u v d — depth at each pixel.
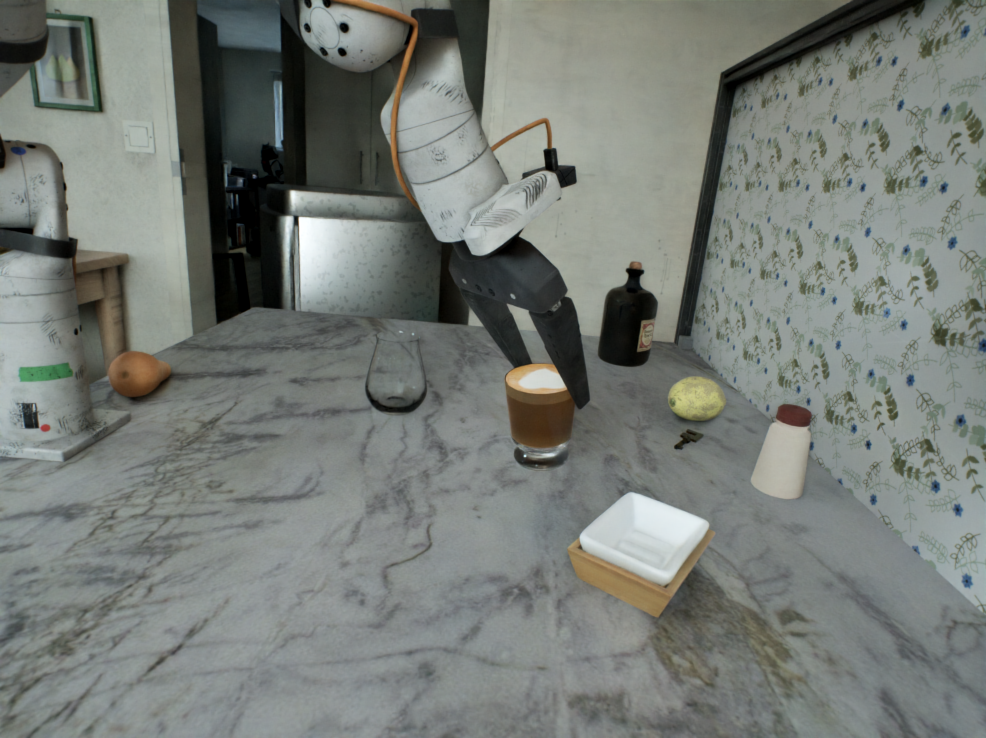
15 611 0.438
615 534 0.556
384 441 0.778
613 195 1.660
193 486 0.630
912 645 0.485
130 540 0.532
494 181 0.454
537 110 1.626
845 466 0.762
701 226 1.350
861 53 0.800
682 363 1.281
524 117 1.637
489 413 0.905
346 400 0.907
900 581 0.570
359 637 0.444
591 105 1.601
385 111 0.424
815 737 0.391
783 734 0.392
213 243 4.627
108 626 0.433
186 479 0.643
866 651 0.474
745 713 0.406
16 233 0.615
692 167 1.607
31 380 0.649
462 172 0.437
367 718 0.378
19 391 0.648
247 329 1.251
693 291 1.401
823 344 0.838
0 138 0.583
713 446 0.854
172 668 0.402
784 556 0.596
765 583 0.550
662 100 1.571
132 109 1.706
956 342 0.593
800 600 0.530
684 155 1.601
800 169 0.947
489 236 0.420
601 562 0.500
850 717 0.409
